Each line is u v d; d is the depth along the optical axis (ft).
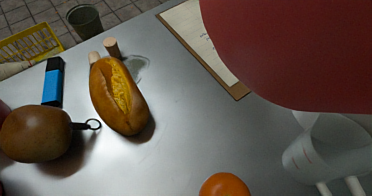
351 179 0.687
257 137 1.041
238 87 1.178
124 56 1.335
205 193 0.794
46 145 0.868
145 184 0.952
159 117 1.115
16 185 0.970
